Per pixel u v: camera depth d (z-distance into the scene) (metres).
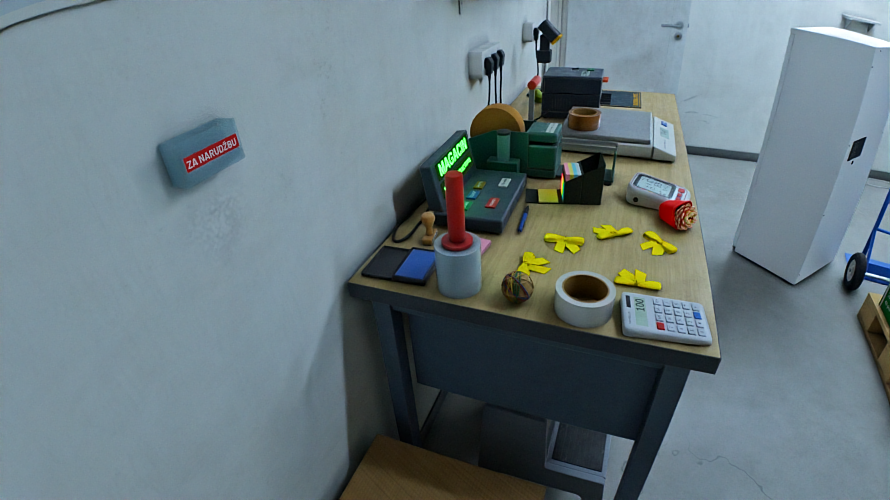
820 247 2.068
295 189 0.739
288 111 0.693
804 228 1.996
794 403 1.563
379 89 0.937
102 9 0.400
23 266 0.372
